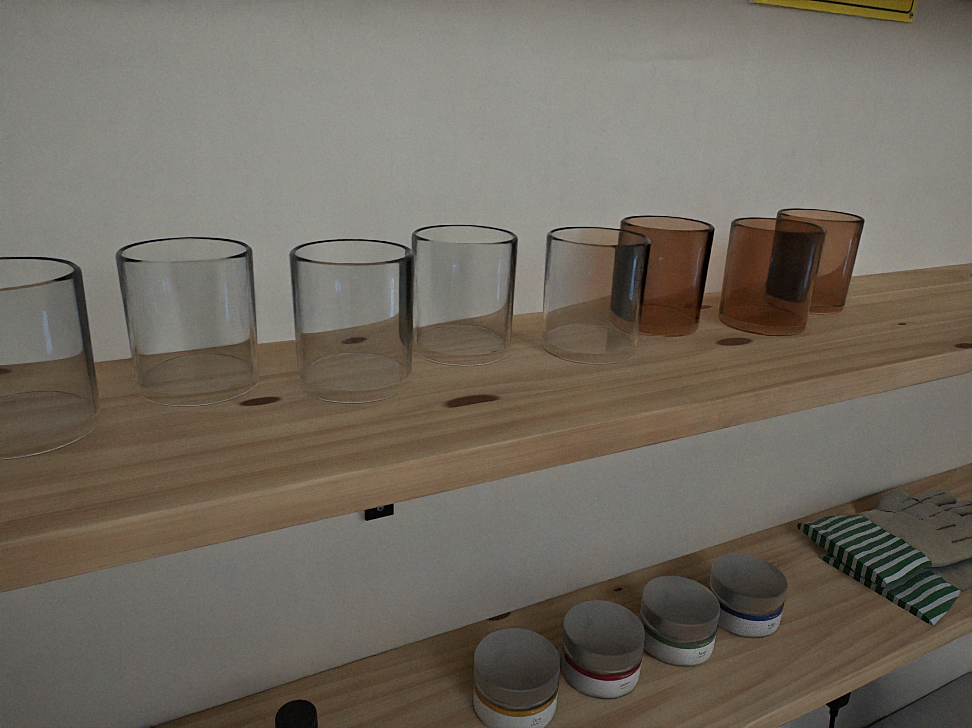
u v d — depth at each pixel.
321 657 0.608
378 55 0.470
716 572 0.686
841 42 0.652
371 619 0.619
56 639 0.498
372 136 0.485
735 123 0.626
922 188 0.774
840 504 0.904
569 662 0.600
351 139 0.479
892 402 0.883
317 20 0.446
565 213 0.576
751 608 0.657
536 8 0.509
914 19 0.686
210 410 0.389
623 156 0.584
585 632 0.602
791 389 0.460
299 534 0.559
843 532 0.796
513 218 0.555
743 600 0.657
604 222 0.596
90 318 0.442
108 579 0.501
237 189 0.457
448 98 0.501
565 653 0.606
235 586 0.548
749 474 0.798
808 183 0.692
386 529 0.596
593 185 0.579
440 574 0.638
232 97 0.438
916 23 0.689
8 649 0.485
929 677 1.207
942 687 1.234
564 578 0.714
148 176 0.431
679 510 0.762
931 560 0.762
